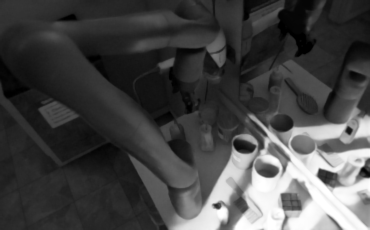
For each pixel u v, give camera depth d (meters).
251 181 0.993
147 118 0.576
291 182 0.983
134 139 0.557
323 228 0.881
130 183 1.900
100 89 0.472
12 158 2.123
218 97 1.245
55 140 1.368
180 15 0.596
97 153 2.075
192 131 1.158
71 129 1.374
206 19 0.573
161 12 0.541
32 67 0.391
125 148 0.574
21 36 0.383
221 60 0.926
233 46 0.970
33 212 1.842
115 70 1.760
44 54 0.393
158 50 1.787
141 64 1.832
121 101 0.513
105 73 1.269
